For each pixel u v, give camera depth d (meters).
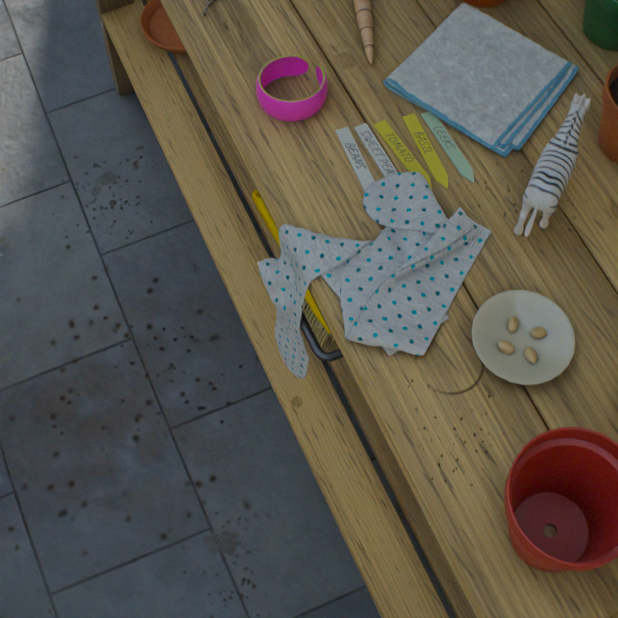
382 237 0.945
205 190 1.732
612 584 0.801
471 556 0.815
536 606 0.794
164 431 1.788
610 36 1.057
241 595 1.648
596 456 0.776
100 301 1.914
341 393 1.823
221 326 1.888
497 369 0.881
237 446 1.774
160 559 1.677
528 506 0.830
